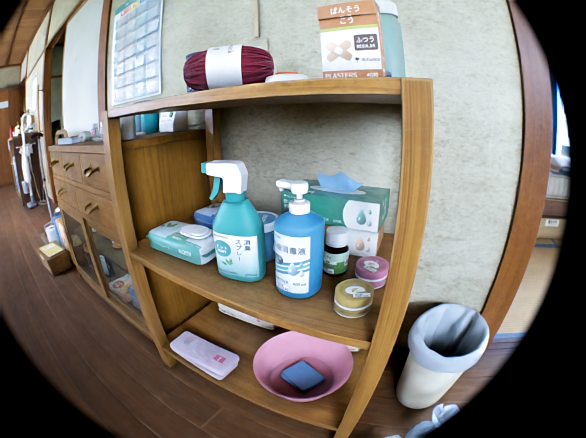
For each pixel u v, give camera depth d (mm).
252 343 770
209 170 510
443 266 654
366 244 585
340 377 559
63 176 969
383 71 308
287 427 519
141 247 667
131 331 907
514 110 466
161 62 1062
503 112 488
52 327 785
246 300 468
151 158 769
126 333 889
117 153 597
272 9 761
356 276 489
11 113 3655
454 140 585
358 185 632
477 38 477
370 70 311
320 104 761
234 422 539
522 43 385
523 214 481
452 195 614
